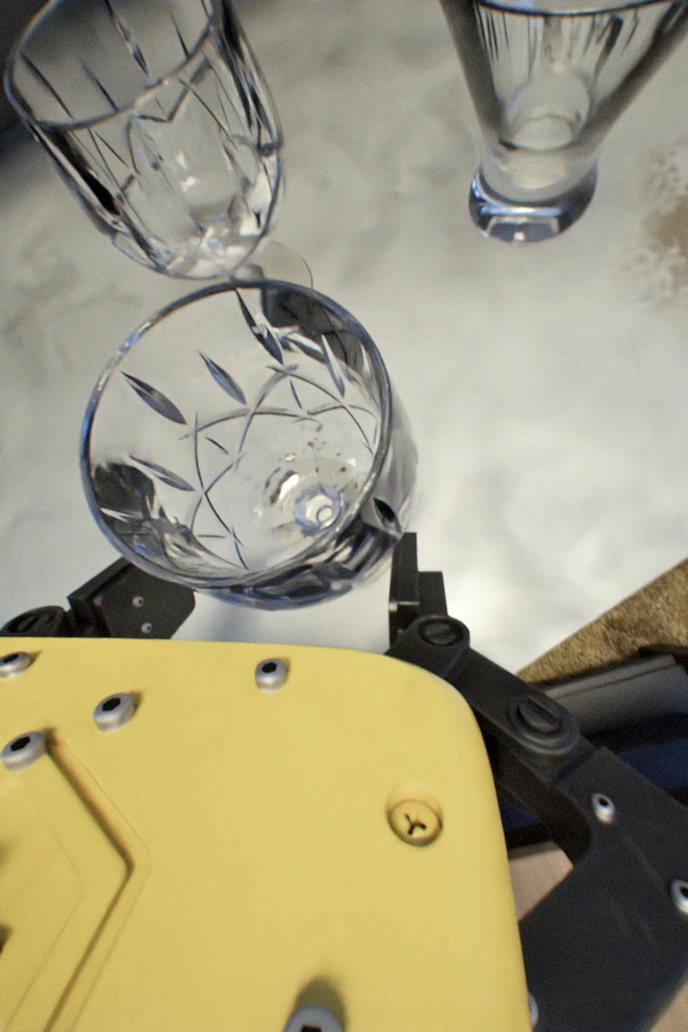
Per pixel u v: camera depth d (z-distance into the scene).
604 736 0.696
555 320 0.203
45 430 0.251
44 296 0.274
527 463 0.192
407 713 0.050
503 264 0.215
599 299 0.201
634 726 0.699
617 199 0.210
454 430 0.202
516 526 0.187
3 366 0.268
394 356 0.217
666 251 0.200
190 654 0.061
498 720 0.071
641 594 0.880
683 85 0.216
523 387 0.200
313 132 0.258
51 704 0.055
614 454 0.185
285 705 0.052
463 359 0.209
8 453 0.253
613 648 0.870
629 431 0.186
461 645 0.080
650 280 0.198
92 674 0.059
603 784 0.063
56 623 0.097
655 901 0.050
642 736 0.654
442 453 0.201
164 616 0.130
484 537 0.188
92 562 0.226
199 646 0.063
